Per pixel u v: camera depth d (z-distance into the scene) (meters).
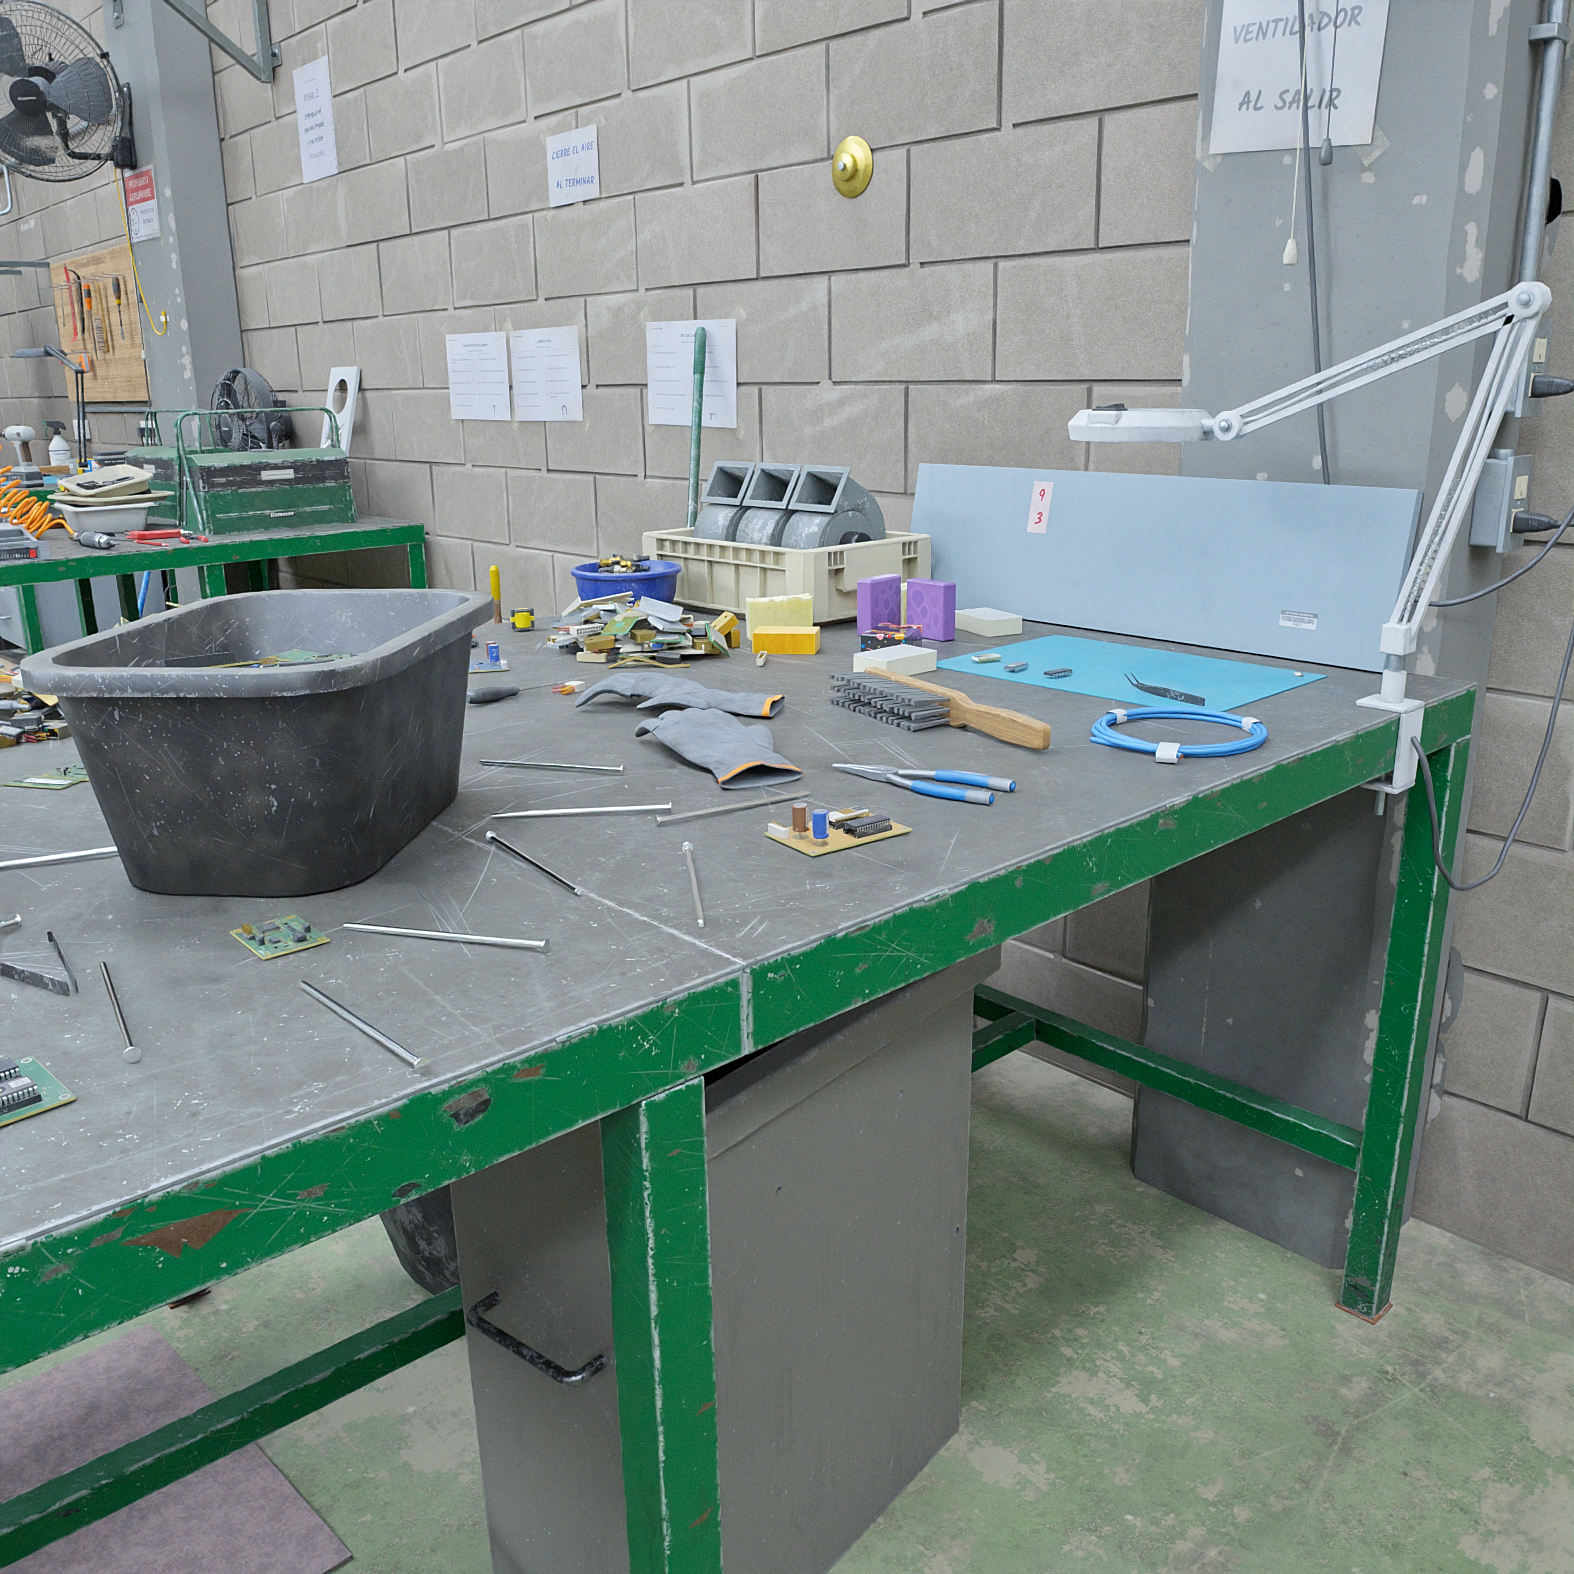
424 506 3.860
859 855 1.053
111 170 5.150
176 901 0.979
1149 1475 1.580
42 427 6.517
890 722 1.442
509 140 3.196
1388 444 1.639
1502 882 1.855
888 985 0.963
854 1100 1.328
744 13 2.554
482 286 3.407
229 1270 0.663
